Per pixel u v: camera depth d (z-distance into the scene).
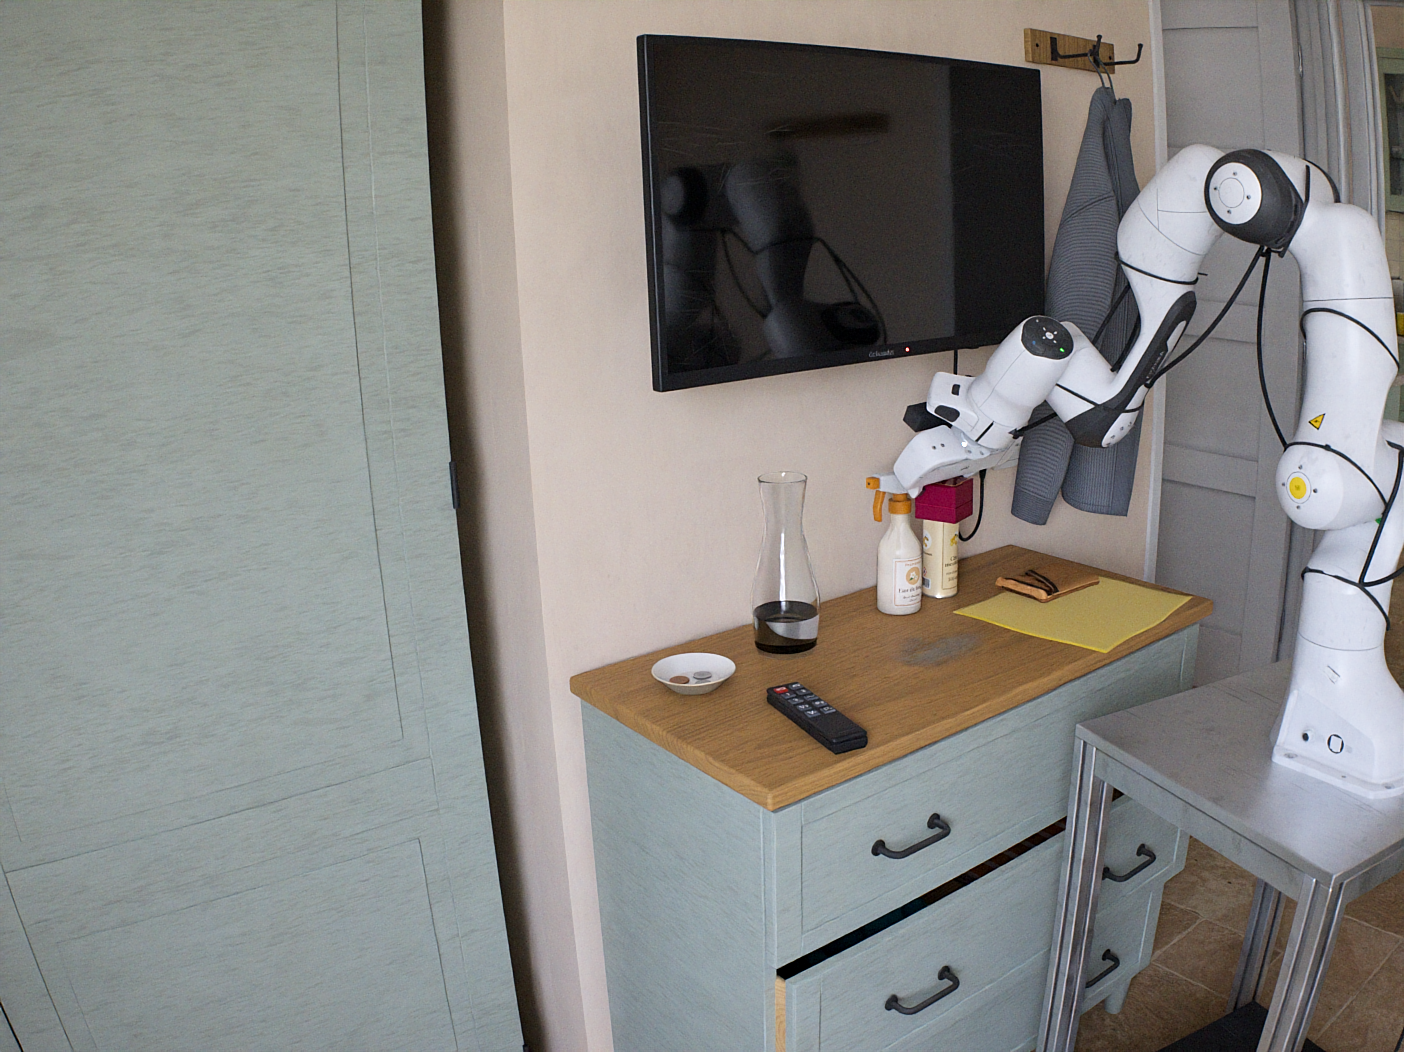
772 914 1.325
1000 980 1.579
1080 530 2.233
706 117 1.375
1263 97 2.759
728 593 1.743
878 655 1.611
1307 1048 1.472
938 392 1.523
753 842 1.324
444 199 1.573
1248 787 1.201
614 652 1.645
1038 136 1.726
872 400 1.834
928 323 1.662
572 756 1.639
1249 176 1.132
